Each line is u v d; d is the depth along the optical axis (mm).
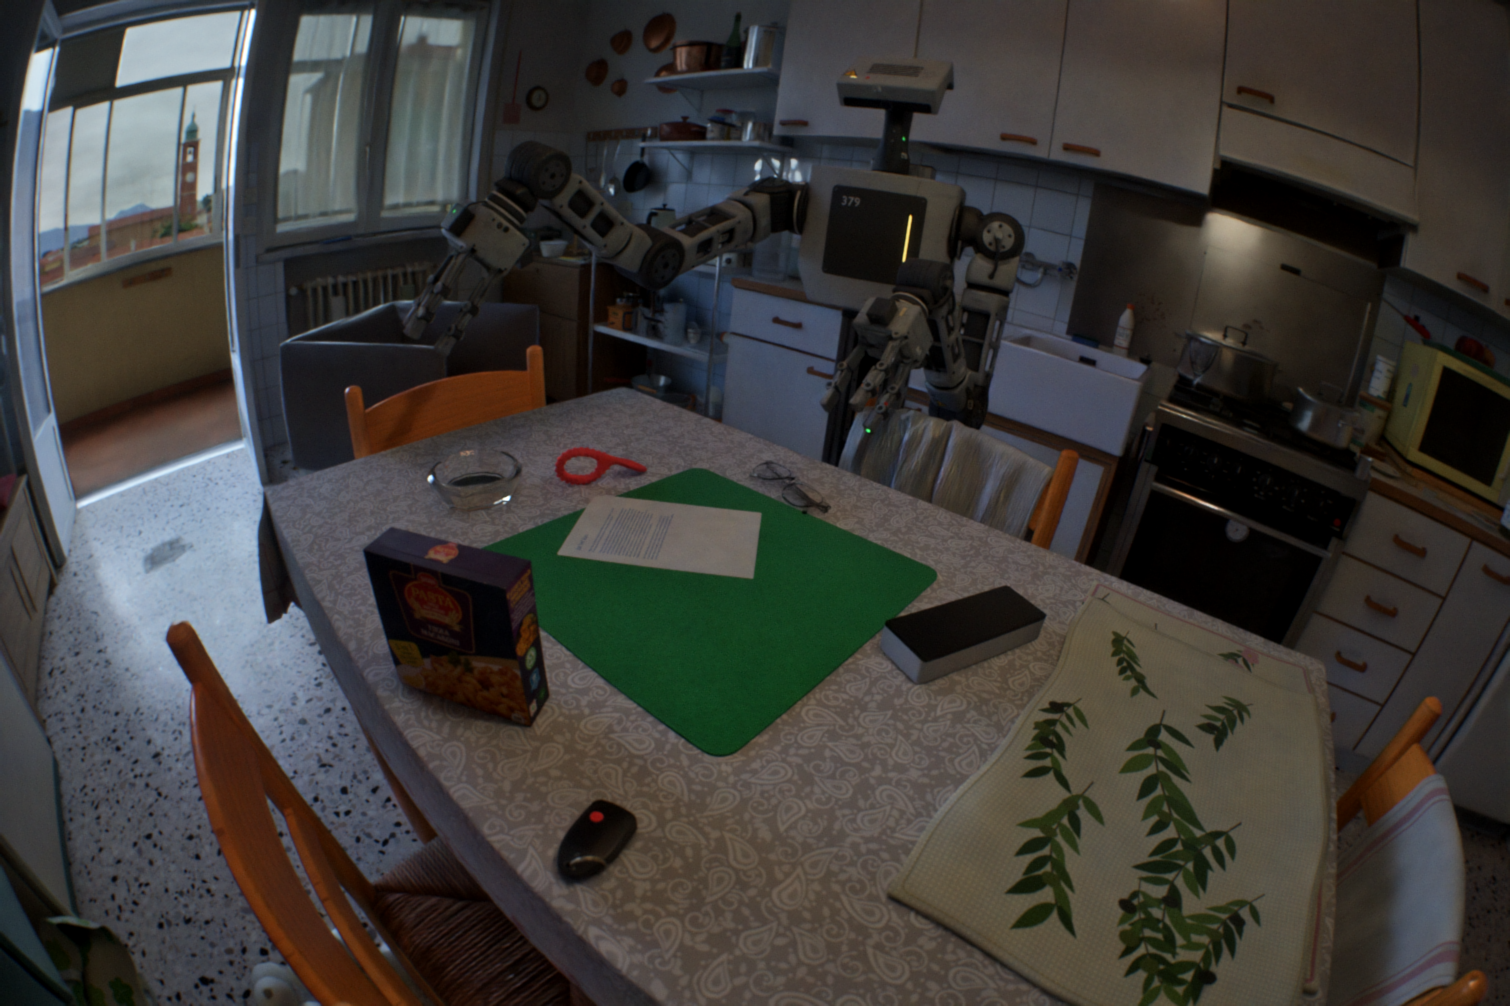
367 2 1873
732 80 2303
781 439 2351
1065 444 1758
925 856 371
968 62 1640
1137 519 1519
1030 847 378
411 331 661
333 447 1610
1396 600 1169
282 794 396
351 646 457
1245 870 347
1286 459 1248
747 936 313
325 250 2253
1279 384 1643
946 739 487
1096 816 407
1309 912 294
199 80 2061
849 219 1122
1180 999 259
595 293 2833
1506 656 929
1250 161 1211
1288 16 1041
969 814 402
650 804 394
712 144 2328
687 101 2661
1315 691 560
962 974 297
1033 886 348
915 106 1003
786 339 2210
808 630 595
